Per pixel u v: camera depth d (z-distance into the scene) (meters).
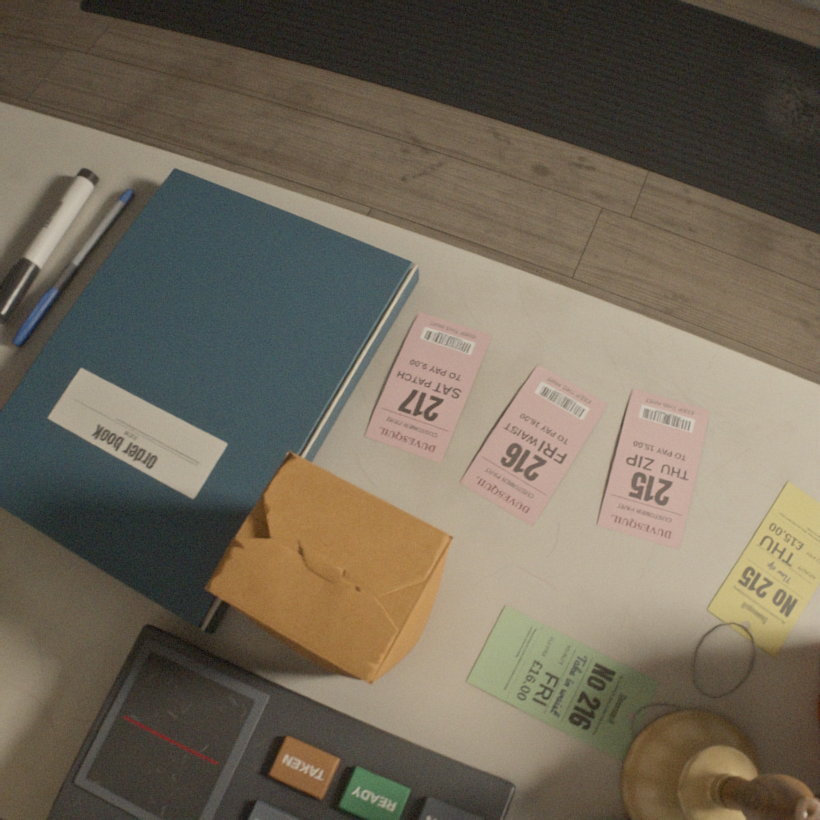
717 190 1.638
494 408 0.527
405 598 0.377
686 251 1.594
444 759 0.429
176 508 0.493
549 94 1.751
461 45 1.819
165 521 0.490
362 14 1.874
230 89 1.815
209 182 0.580
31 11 1.981
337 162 1.717
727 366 0.528
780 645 0.462
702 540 0.488
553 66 1.780
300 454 0.504
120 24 1.929
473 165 1.694
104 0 1.963
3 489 0.503
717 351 0.533
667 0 1.850
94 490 0.500
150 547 0.485
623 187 1.656
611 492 0.501
